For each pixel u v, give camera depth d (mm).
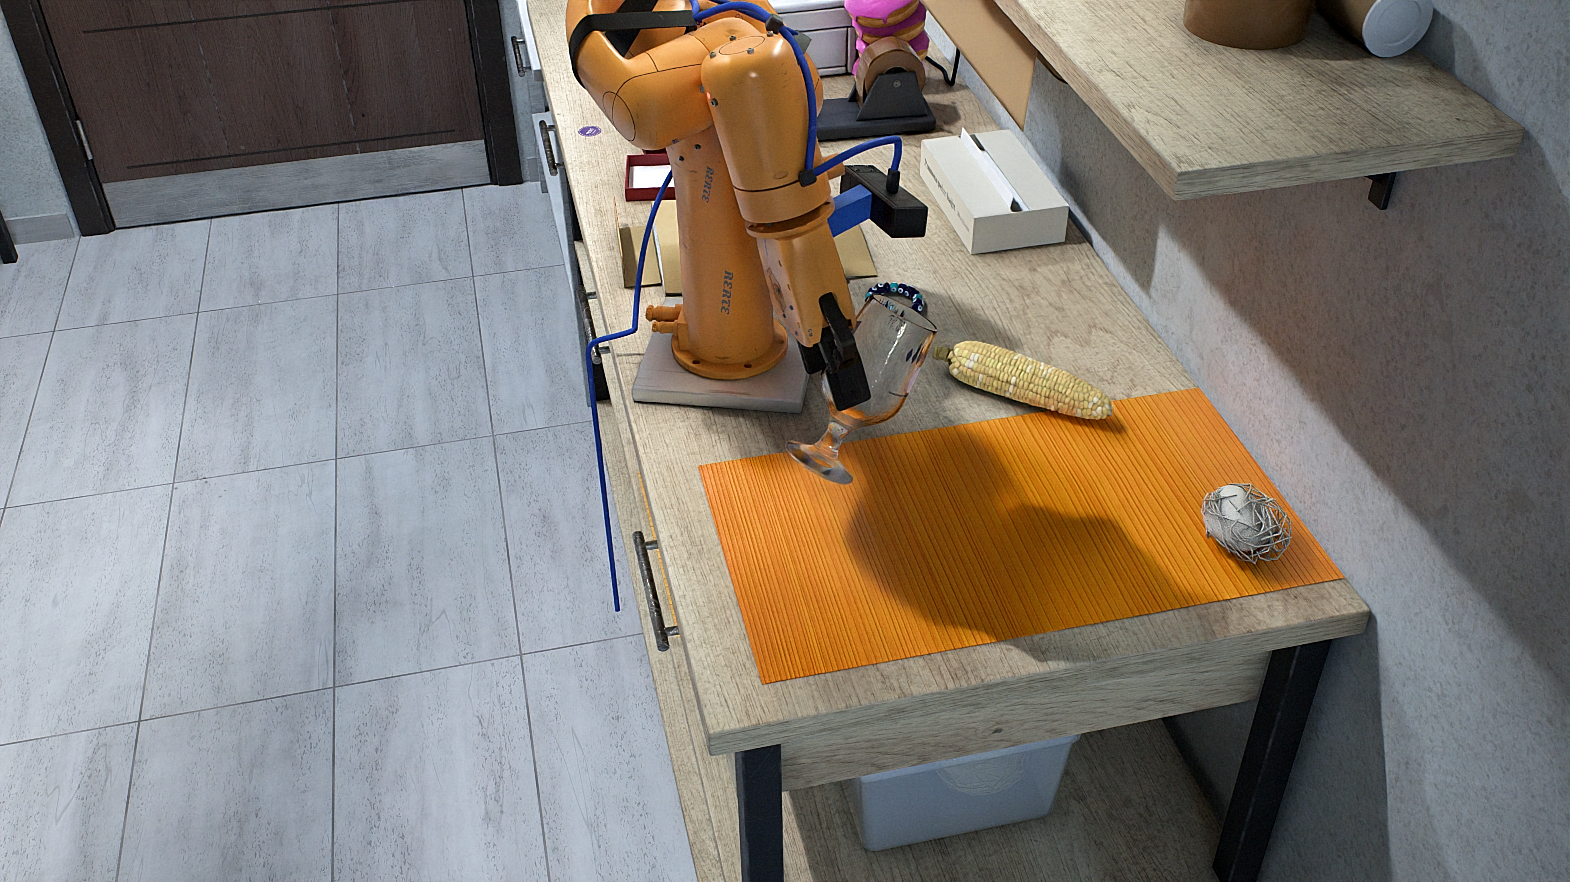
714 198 1425
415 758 2319
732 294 1495
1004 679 1236
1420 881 1290
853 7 2016
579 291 1921
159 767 2312
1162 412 1516
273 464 2898
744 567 1343
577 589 2611
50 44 3316
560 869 2154
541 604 2583
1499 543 1113
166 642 2524
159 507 2801
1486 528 1125
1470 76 1065
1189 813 1646
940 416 1517
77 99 3407
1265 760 1433
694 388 1532
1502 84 1033
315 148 3608
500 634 2528
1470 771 1193
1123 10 1177
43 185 3510
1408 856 1302
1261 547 1355
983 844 1618
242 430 2985
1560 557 1048
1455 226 1107
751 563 1347
